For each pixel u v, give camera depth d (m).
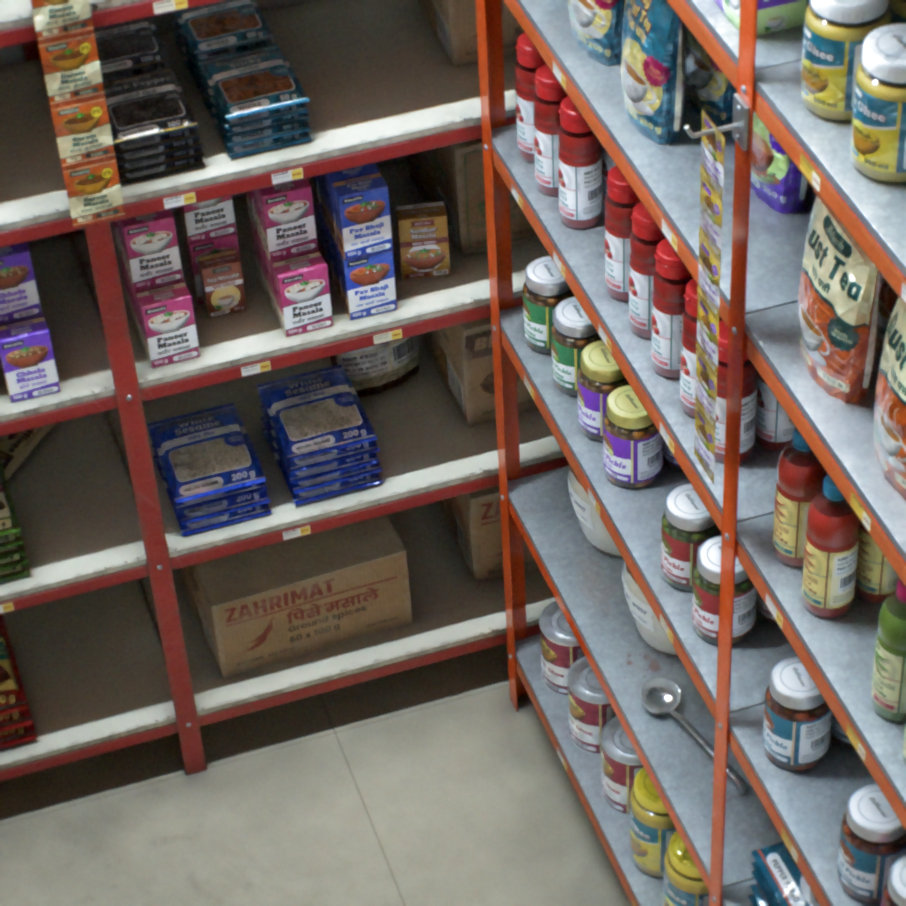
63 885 3.857
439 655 4.030
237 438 3.747
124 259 3.477
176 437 3.755
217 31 3.414
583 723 3.785
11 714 3.871
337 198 3.411
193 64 3.426
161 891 3.838
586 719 3.775
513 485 3.770
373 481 3.778
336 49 3.509
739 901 3.152
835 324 2.362
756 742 2.906
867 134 2.158
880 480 2.331
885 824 2.645
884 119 2.136
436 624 4.054
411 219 3.542
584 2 2.865
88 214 3.215
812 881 2.769
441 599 4.098
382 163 3.854
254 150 3.316
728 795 3.285
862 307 2.328
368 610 4.004
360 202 3.418
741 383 2.570
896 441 2.274
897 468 2.291
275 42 3.531
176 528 3.733
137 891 3.841
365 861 3.864
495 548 4.073
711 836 3.119
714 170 2.383
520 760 4.006
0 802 3.992
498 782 3.973
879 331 2.435
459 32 3.422
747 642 3.030
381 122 3.363
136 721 3.923
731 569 2.759
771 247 2.614
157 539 3.663
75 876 3.869
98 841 3.921
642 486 3.247
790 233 2.631
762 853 3.052
